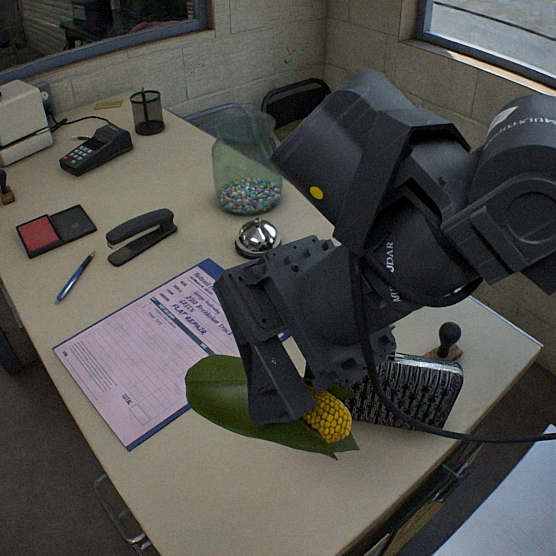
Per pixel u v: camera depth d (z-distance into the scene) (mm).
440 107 1682
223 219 962
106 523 1374
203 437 611
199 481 565
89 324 755
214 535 515
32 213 992
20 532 1322
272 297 304
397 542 764
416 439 605
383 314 271
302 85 1908
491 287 1863
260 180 1041
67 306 785
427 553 1302
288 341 731
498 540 552
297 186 248
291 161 235
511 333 736
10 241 920
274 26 1758
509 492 601
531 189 174
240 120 1793
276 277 301
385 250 249
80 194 1042
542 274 201
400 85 1775
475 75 1506
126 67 1478
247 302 302
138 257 878
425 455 587
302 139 226
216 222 955
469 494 1437
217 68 1704
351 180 228
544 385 1741
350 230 233
